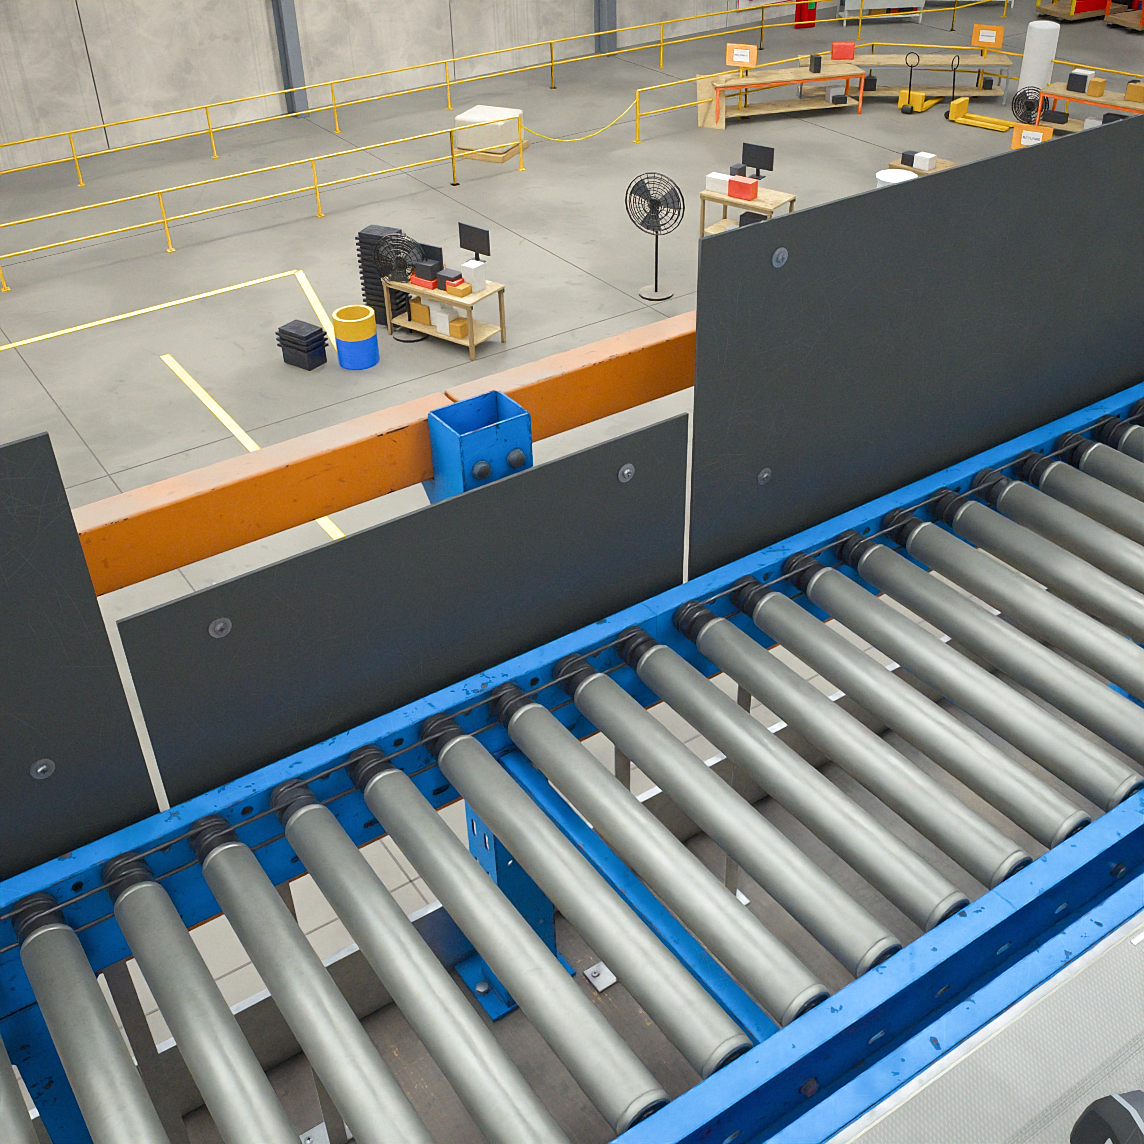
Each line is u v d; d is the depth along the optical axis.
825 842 1.239
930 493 1.703
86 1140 1.378
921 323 1.619
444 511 1.327
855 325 1.551
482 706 1.405
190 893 1.291
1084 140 1.633
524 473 1.365
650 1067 1.850
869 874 1.193
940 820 1.225
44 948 1.117
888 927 2.043
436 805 1.439
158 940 1.122
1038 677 1.402
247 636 1.257
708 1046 1.029
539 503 1.398
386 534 1.297
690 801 1.262
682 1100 0.994
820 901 1.144
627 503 1.474
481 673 1.420
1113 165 1.694
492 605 1.431
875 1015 1.136
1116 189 1.723
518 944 1.110
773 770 1.285
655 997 1.073
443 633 1.408
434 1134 1.773
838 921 1.126
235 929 1.155
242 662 1.269
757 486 1.590
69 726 1.191
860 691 1.395
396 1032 1.908
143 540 1.290
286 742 1.351
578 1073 1.026
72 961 1.109
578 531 1.452
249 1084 1.007
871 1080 0.997
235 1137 0.977
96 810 1.254
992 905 1.141
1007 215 1.615
